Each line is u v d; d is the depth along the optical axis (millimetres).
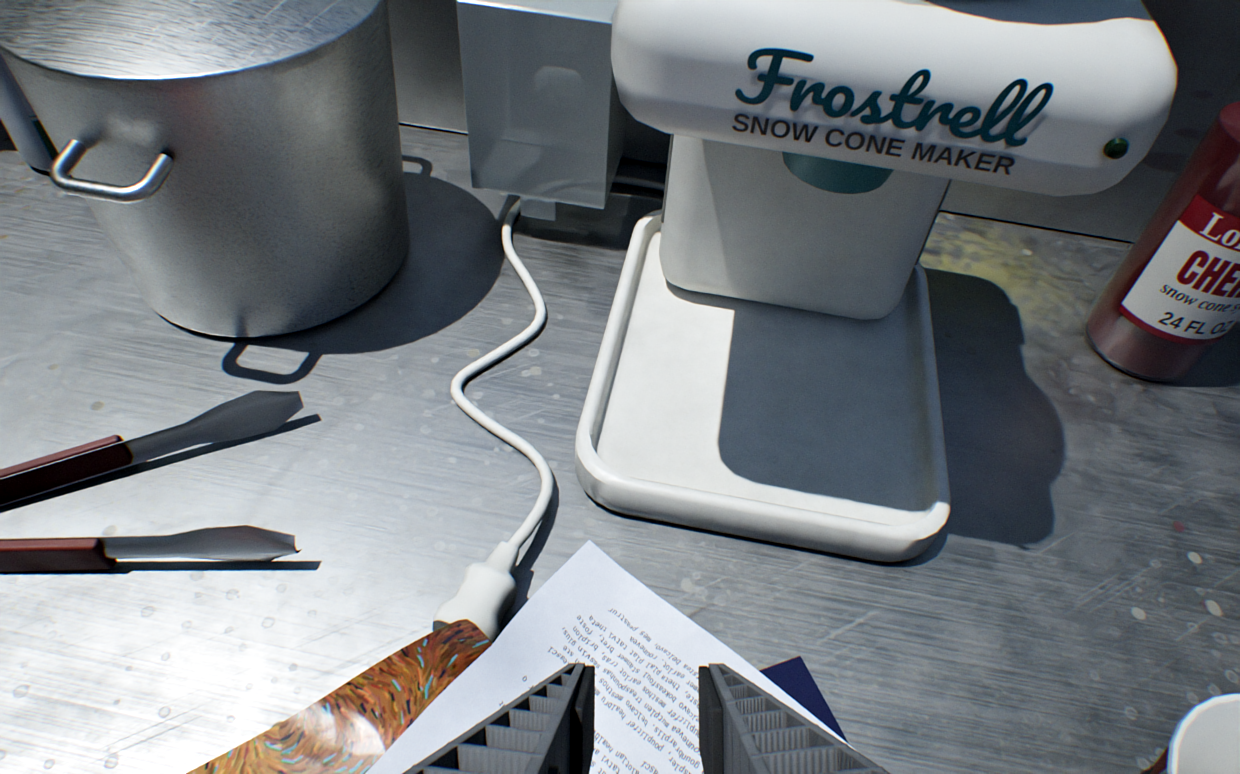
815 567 406
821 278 475
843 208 439
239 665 354
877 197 430
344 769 327
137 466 418
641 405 450
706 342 487
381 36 424
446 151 625
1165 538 431
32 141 552
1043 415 485
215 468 421
